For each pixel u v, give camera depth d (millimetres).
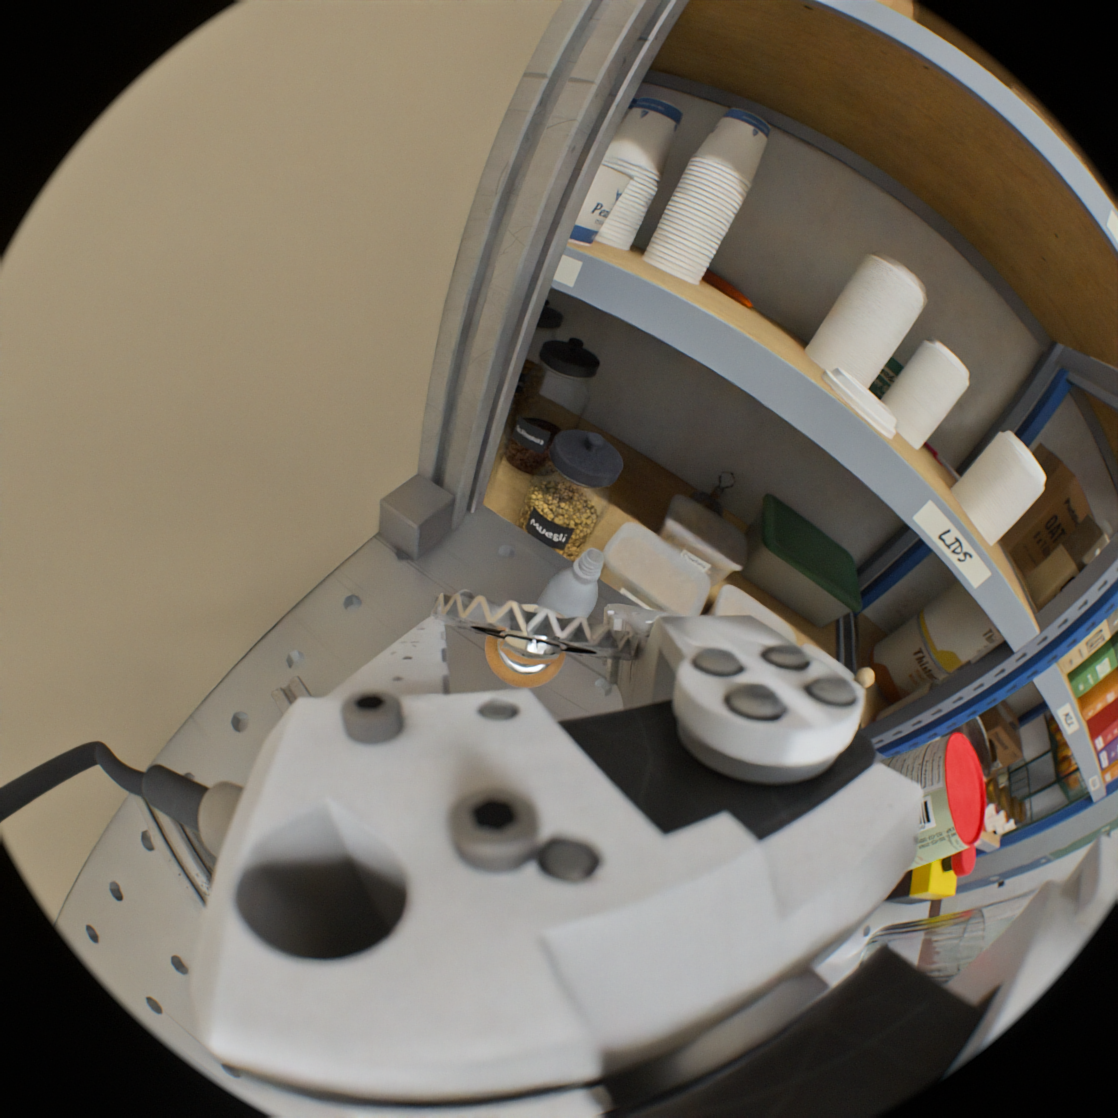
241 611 161
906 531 651
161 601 104
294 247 86
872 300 303
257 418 120
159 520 92
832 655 685
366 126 68
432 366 212
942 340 454
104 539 68
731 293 487
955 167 157
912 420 361
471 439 233
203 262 59
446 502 260
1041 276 179
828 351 369
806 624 714
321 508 192
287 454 147
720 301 382
